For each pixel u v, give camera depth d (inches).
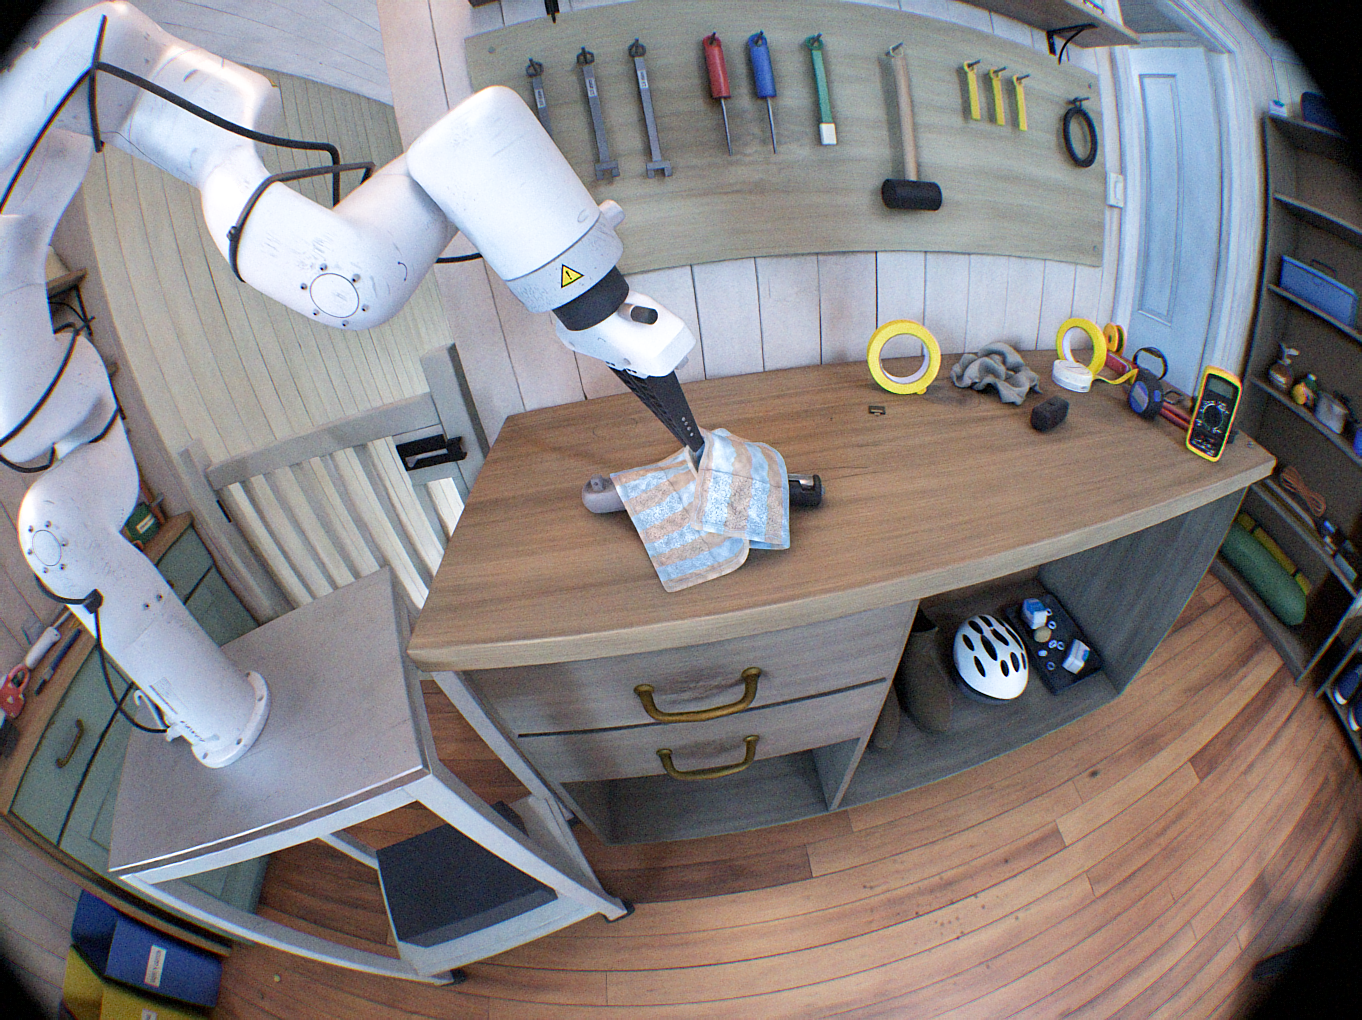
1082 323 23.36
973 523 16.22
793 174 24.13
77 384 7.31
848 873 31.04
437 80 19.59
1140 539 28.89
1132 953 13.10
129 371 26.23
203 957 19.09
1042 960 17.80
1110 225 23.90
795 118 21.95
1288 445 26.41
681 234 26.37
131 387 27.13
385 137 74.40
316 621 18.16
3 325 3.58
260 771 11.73
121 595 8.71
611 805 36.52
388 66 18.31
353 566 41.96
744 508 16.11
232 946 23.33
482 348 30.46
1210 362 32.81
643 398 15.27
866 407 25.28
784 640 17.13
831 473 20.55
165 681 10.07
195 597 34.95
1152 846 20.06
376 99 67.74
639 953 28.32
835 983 23.18
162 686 9.98
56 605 23.67
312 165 52.13
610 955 28.34
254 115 5.48
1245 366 29.81
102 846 13.89
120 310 23.60
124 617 8.77
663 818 34.90
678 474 19.15
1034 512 15.90
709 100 21.39
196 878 22.25
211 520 37.09
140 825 8.69
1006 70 17.66
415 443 34.40
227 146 5.27
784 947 26.91
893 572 15.16
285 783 11.43
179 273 30.83
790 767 36.74
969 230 25.53
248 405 44.05
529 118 7.62
